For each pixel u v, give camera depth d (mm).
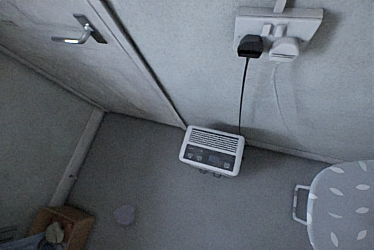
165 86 759
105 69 785
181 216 1230
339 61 380
